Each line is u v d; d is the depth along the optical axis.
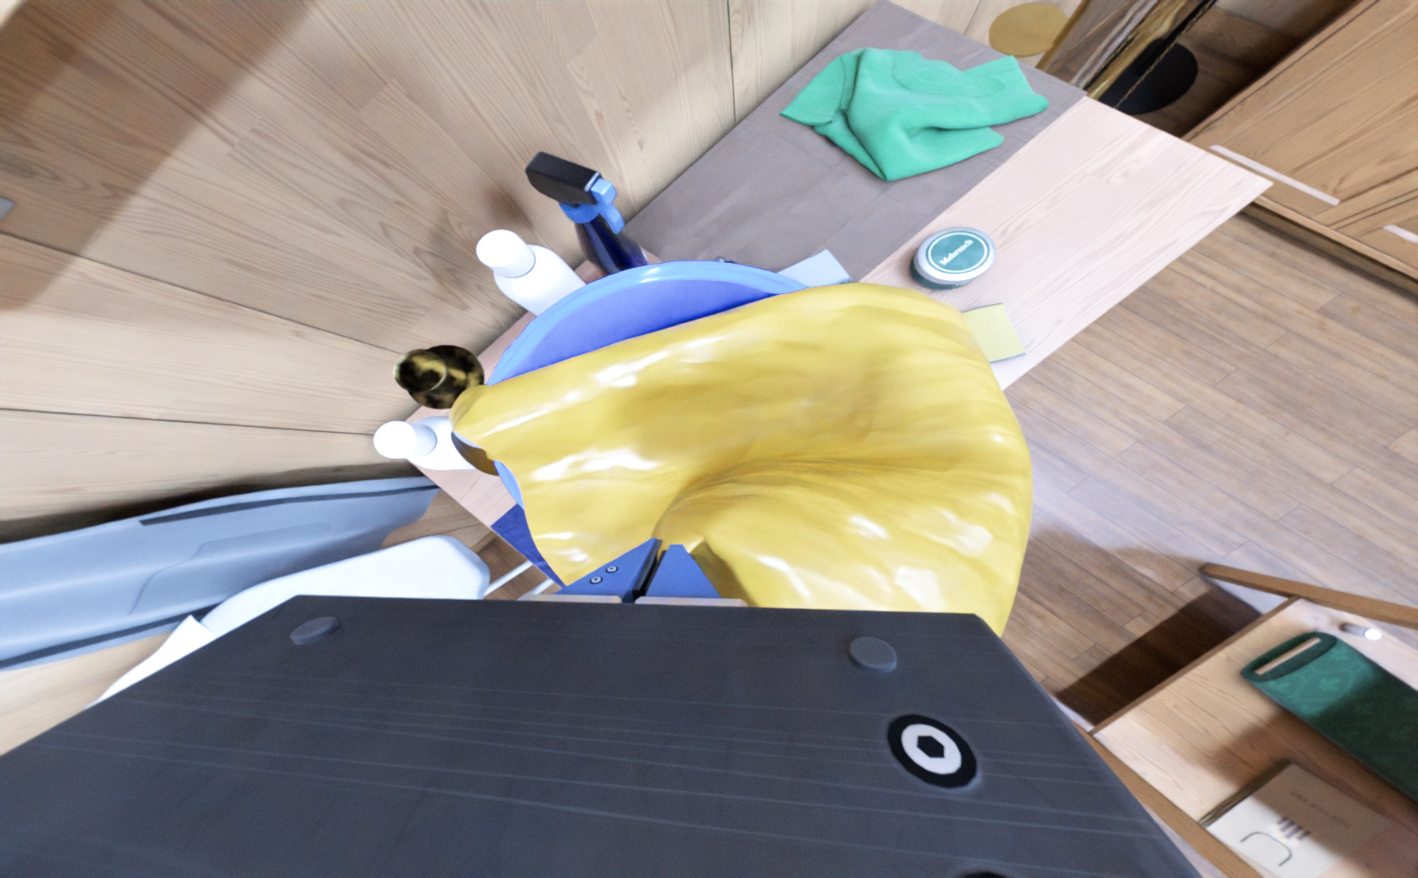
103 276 0.281
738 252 0.533
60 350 0.298
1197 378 1.175
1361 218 1.020
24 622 0.427
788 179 0.528
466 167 0.377
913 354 0.193
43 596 0.429
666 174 0.551
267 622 0.075
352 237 0.363
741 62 0.481
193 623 0.597
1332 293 1.137
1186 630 1.147
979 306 0.486
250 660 0.065
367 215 0.356
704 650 0.060
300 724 0.052
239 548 0.542
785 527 0.131
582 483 0.278
